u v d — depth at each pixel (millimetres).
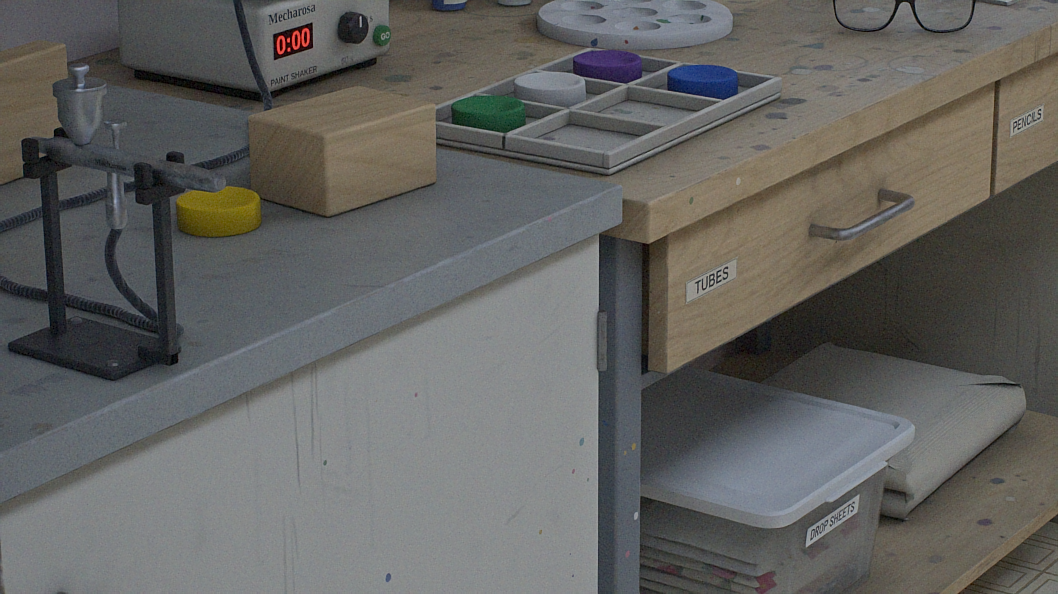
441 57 2336
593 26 2388
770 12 2498
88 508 1525
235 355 1585
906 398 3044
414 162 1884
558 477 1938
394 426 1759
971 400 3049
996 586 3116
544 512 1931
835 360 3162
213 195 1830
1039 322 3222
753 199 2097
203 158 1971
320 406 1689
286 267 1732
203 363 1566
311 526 1704
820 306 3402
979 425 3014
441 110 2116
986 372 3285
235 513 1638
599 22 2426
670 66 2233
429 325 1770
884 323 3353
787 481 2570
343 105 1882
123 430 1514
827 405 2754
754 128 2118
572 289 1906
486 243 1781
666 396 2783
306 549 1704
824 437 2675
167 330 1536
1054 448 3079
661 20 2410
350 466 1727
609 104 2153
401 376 1755
